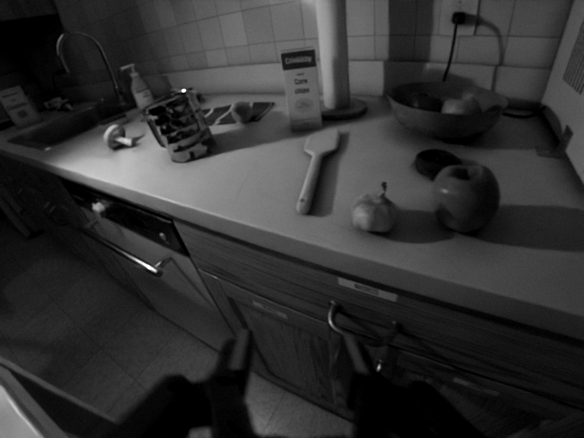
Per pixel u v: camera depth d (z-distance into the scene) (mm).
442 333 338
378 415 84
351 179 434
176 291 815
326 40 574
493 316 279
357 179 433
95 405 995
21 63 1714
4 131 1308
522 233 300
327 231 347
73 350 1205
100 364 1141
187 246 553
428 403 95
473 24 564
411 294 322
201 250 530
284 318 535
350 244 325
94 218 820
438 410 92
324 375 658
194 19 903
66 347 1220
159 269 609
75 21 1199
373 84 762
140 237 684
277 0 742
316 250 339
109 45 1189
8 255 1890
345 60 605
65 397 308
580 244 273
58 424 299
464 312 297
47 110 1622
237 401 93
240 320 680
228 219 393
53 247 1904
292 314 506
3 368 239
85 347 1215
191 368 1107
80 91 1545
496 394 362
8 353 1208
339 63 602
